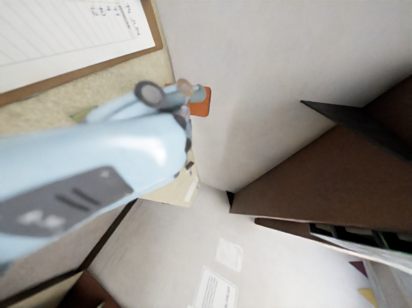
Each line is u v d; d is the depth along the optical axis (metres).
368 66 0.147
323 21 0.133
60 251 0.714
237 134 0.377
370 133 0.137
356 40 0.134
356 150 0.171
